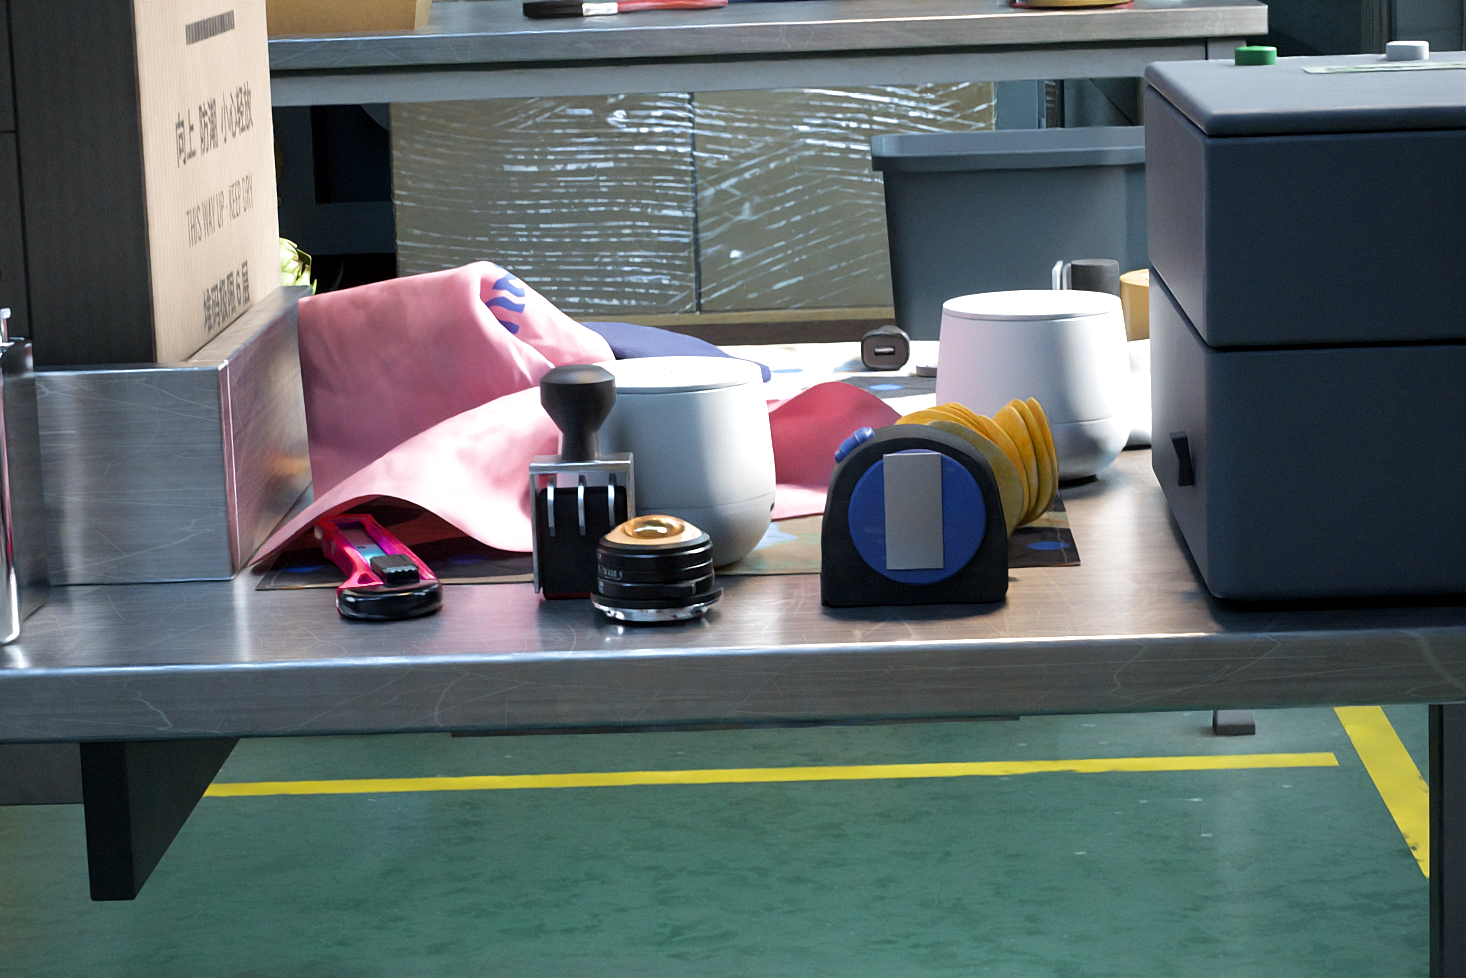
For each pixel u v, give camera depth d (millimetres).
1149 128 1608
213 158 1678
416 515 1651
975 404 1658
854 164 6363
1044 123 7799
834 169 6357
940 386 1680
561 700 1374
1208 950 3148
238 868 3510
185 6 1619
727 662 1370
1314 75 1513
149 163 1530
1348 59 1598
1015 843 3496
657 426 1474
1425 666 1362
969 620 1400
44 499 1522
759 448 1498
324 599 1483
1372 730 3866
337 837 3606
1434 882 2116
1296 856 3418
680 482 1476
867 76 3766
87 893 3445
